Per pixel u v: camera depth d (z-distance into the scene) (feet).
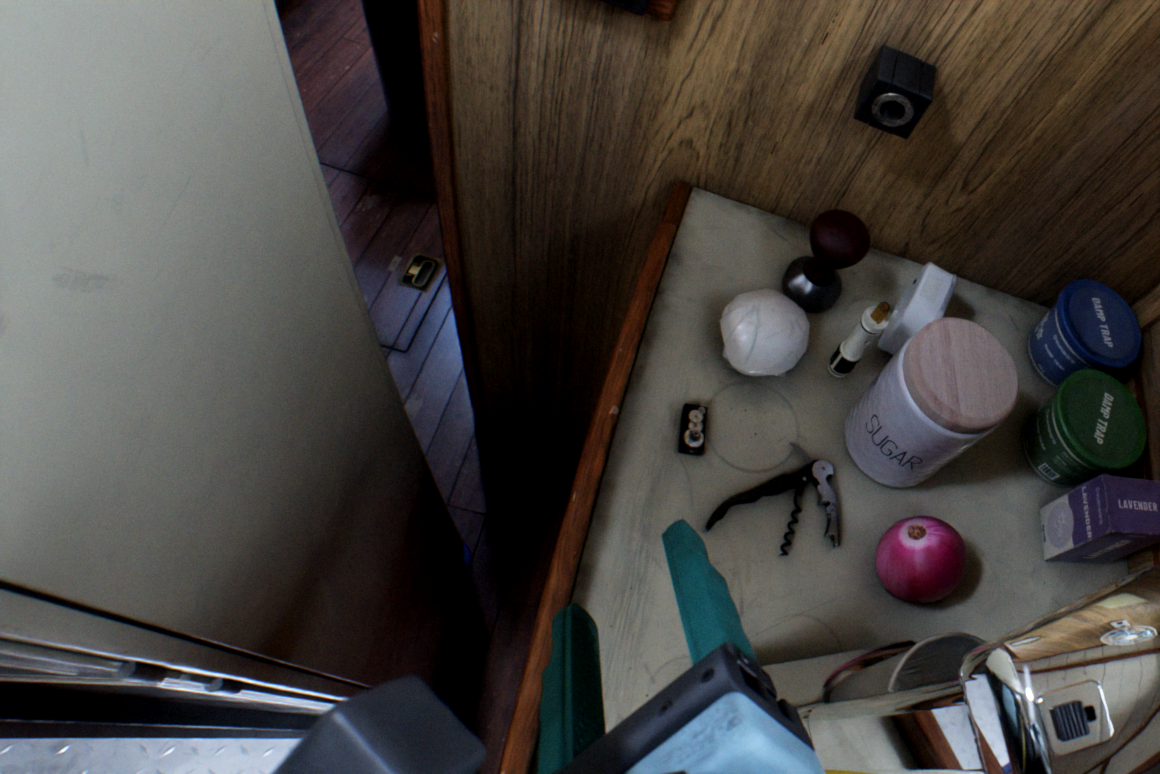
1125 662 0.710
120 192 0.581
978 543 2.154
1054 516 2.248
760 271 2.264
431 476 2.271
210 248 0.761
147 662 0.736
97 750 1.961
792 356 2.011
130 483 0.659
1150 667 0.709
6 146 0.439
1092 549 2.152
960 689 0.773
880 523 2.026
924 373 1.770
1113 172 2.290
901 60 1.886
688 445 1.797
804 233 2.436
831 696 1.566
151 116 0.604
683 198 2.230
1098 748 0.661
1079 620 0.748
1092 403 2.327
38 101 0.461
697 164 2.224
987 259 2.639
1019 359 2.644
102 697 1.101
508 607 3.461
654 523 1.690
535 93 1.950
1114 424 2.328
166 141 0.637
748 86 1.984
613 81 1.938
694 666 0.597
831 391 2.175
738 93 2.003
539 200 2.327
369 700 0.329
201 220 0.731
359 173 4.153
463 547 3.097
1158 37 1.876
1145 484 2.164
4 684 0.857
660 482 1.753
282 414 1.043
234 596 0.927
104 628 0.639
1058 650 0.716
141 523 0.685
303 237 1.023
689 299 2.076
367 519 1.574
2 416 0.474
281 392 1.029
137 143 0.592
